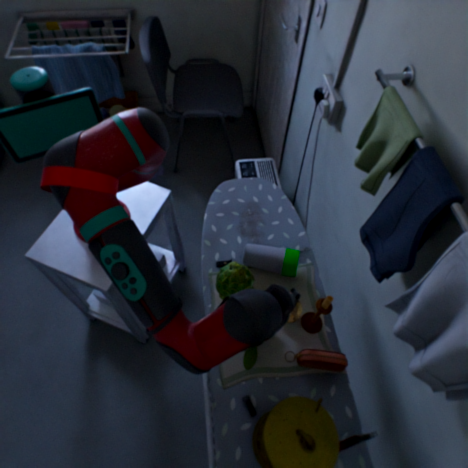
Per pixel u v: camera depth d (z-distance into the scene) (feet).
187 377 5.552
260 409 2.752
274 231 3.650
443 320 2.029
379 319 3.352
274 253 3.235
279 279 3.354
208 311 3.169
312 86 4.635
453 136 2.186
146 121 2.089
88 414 5.239
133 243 2.026
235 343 1.937
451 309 1.948
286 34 5.640
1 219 7.064
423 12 2.361
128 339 5.847
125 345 5.793
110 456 4.964
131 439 5.081
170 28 7.285
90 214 1.986
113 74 6.791
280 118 6.498
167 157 8.095
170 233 5.387
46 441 5.041
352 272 3.879
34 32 6.433
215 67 7.365
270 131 7.573
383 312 3.263
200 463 4.946
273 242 3.578
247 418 2.716
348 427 2.700
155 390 5.439
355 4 3.285
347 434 2.675
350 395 2.823
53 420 5.185
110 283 3.903
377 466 3.675
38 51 6.150
